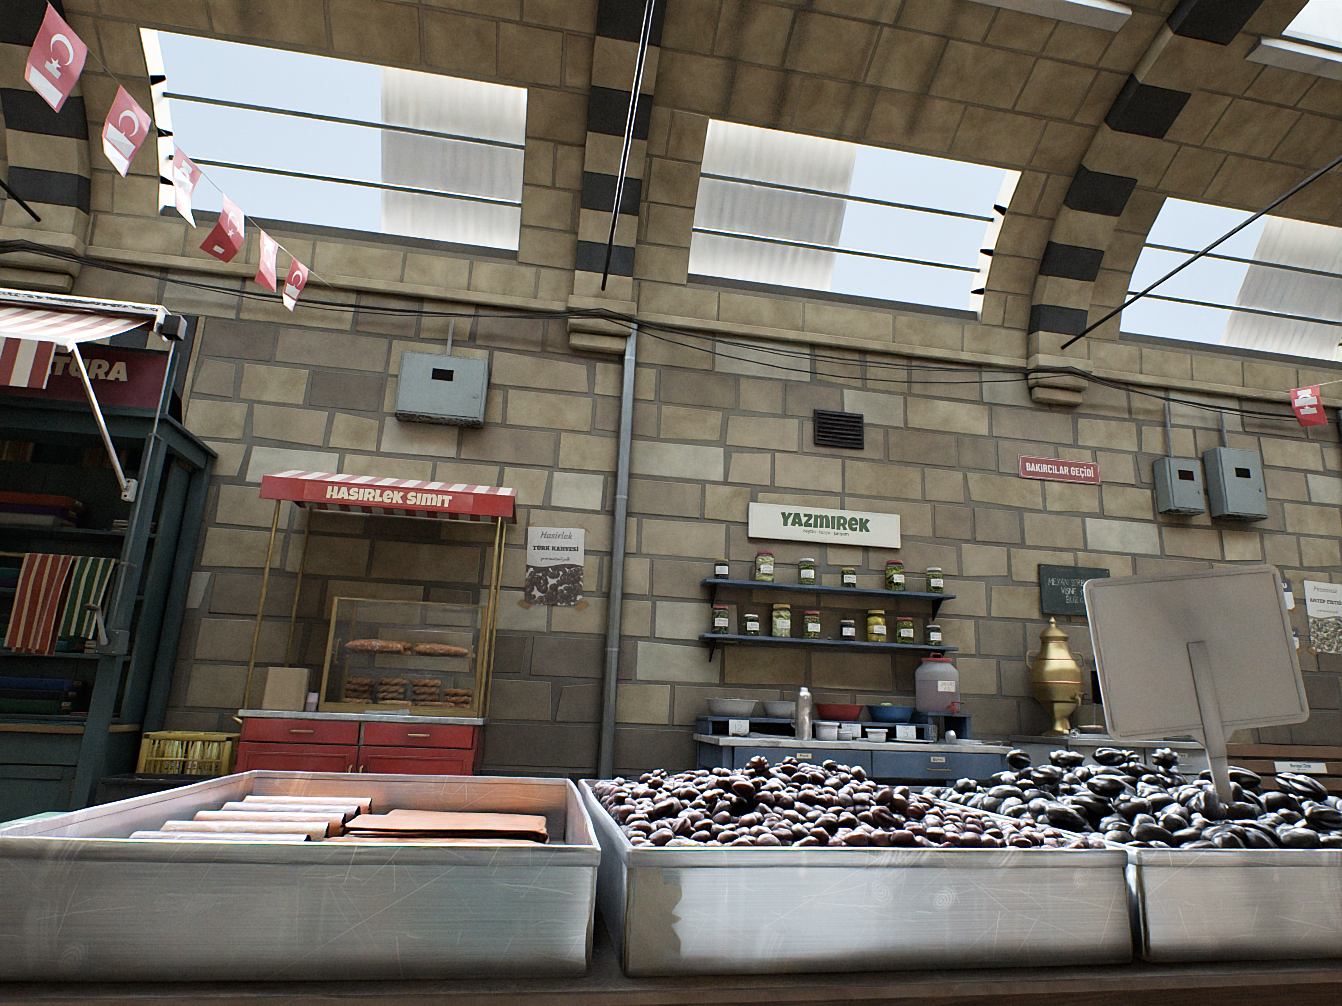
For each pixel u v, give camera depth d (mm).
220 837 556
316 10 4306
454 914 438
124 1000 381
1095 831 642
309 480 3872
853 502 5105
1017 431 5452
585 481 4812
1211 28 4407
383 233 4952
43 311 3720
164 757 3770
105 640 3460
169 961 410
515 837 636
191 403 4499
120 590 3562
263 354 4637
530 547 4653
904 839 500
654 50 4433
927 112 4894
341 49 4445
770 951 464
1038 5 4386
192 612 4250
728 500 4951
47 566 3626
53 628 3618
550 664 4524
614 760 4466
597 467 4846
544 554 4659
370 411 4677
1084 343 5553
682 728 4580
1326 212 5531
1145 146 4987
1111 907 510
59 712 3863
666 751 4530
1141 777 736
